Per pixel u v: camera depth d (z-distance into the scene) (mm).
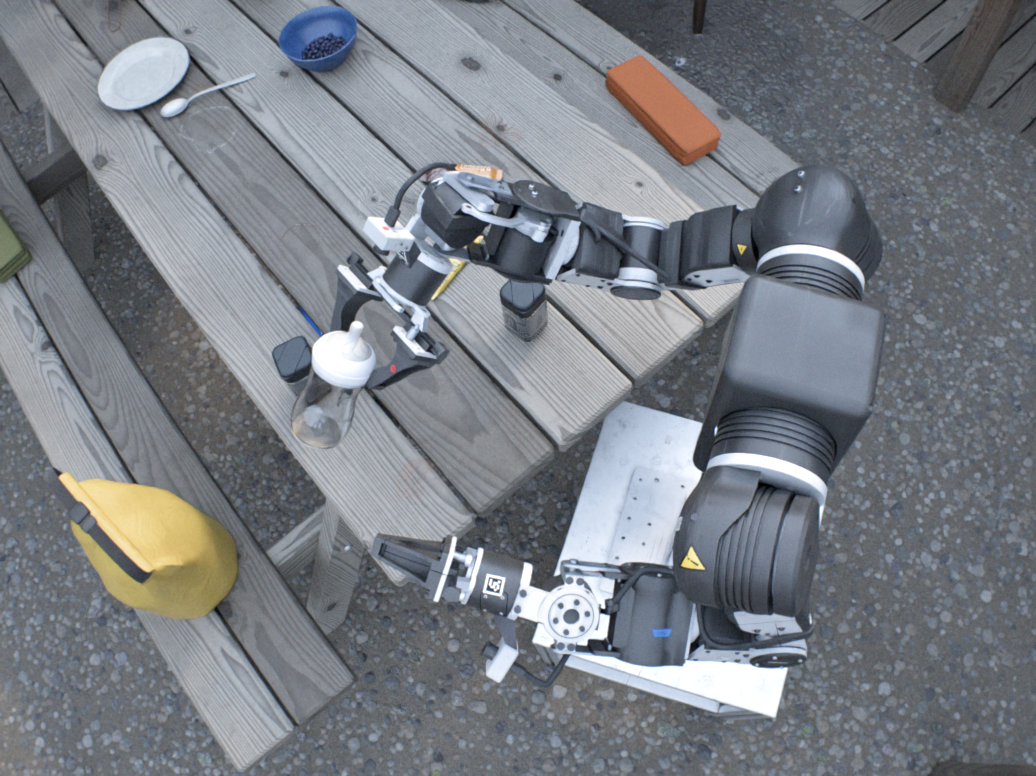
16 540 1893
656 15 2468
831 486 1811
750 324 617
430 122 1378
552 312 1206
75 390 1547
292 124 1403
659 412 1412
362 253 1275
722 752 1596
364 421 1155
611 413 1417
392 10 1508
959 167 2153
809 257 665
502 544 1816
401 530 1085
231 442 1967
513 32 1855
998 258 2024
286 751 1657
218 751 1663
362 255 1273
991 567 1700
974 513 1755
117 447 1487
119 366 1559
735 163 1650
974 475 1791
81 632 1790
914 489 1791
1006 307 1963
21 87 2589
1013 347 1916
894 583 1708
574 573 756
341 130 1387
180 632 1332
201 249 1305
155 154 1404
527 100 1383
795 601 567
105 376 1552
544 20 1865
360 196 1322
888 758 1558
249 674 1296
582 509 1351
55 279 1664
